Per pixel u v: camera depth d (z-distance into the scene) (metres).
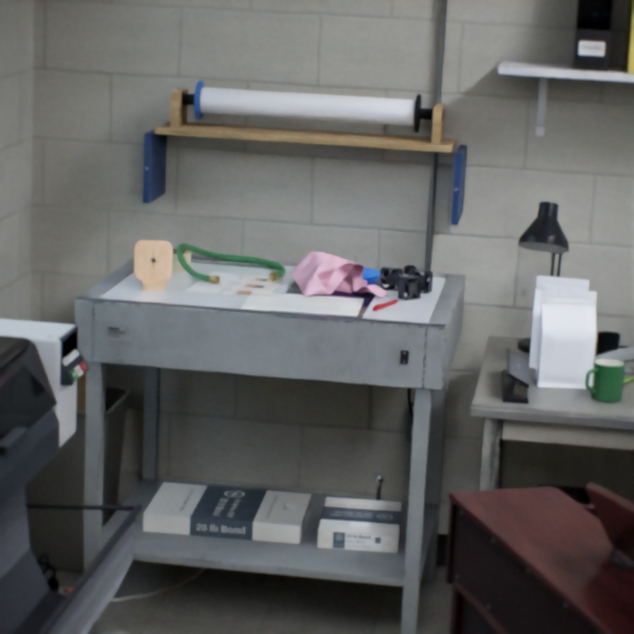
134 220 5.293
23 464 3.871
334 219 5.205
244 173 5.214
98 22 5.179
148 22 5.158
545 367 4.593
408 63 5.075
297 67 5.123
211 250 5.279
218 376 5.361
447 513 5.350
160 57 5.175
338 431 5.344
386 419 5.314
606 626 2.885
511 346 5.027
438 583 5.241
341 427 5.340
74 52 5.209
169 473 5.452
